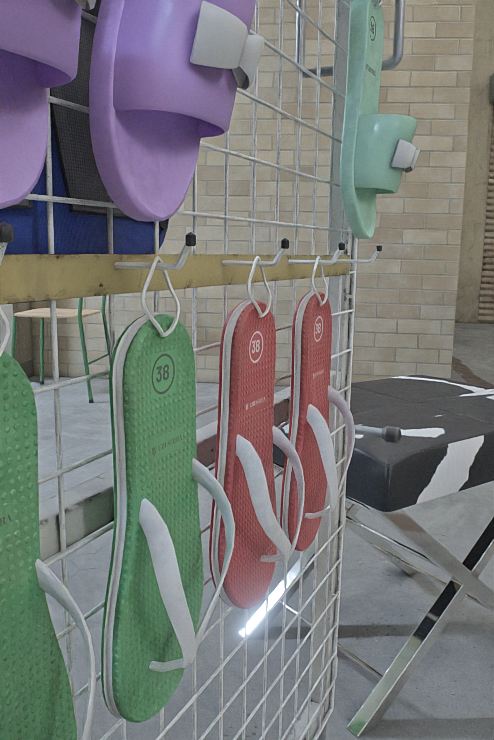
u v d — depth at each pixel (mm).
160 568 352
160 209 348
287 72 3474
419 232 3547
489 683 1177
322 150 3528
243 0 315
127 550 363
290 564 1634
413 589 1517
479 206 7229
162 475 382
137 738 1031
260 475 460
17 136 259
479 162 7141
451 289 3583
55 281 331
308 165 3552
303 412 593
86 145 375
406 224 3547
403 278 3604
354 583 1543
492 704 1120
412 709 1108
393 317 3650
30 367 3925
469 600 1469
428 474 968
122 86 305
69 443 2615
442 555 1085
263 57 3474
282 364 3778
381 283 3623
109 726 1056
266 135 3549
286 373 3785
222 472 472
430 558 1088
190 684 1168
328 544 837
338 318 781
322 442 585
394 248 3579
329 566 876
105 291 369
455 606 1135
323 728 957
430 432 1022
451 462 995
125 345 351
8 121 254
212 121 334
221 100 333
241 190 3621
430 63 3378
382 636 1327
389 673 1091
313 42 3429
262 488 459
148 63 300
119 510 366
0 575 272
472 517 1940
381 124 640
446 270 3567
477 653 1269
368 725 1050
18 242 331
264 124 3539
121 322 3848
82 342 3256
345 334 820
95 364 3917
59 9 223
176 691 1148
